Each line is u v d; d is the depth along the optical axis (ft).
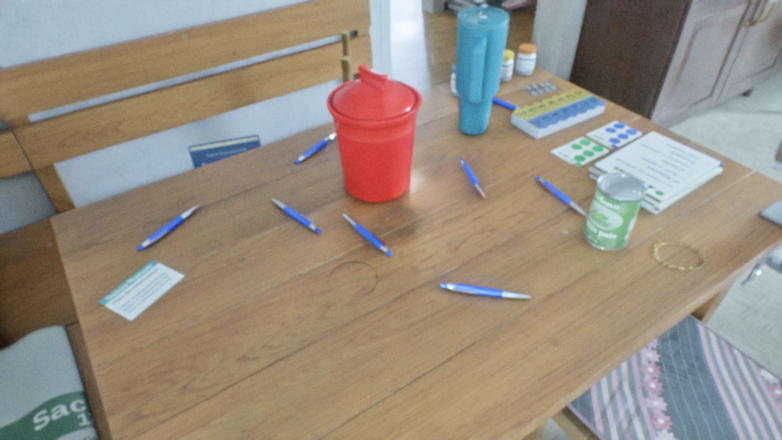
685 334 3.543
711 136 8.370
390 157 3.044
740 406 3.152
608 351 2.434
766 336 5.471
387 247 2.980
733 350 3.463
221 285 2.780
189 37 4.570
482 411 2.217
